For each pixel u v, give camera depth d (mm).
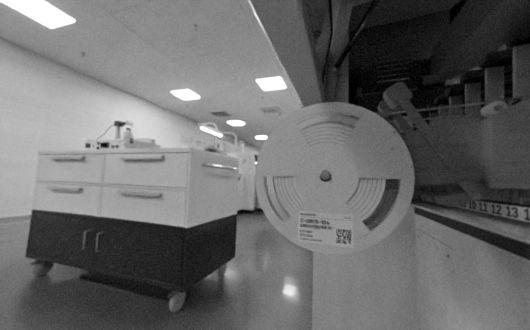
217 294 1526
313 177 259
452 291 446
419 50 832
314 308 740
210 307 1371
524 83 212
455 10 682
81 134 5139
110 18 3355
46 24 3601
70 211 1637
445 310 477
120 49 4140
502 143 201
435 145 218
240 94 6100
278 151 277
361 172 242
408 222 666
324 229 250
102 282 1664
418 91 731
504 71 269
